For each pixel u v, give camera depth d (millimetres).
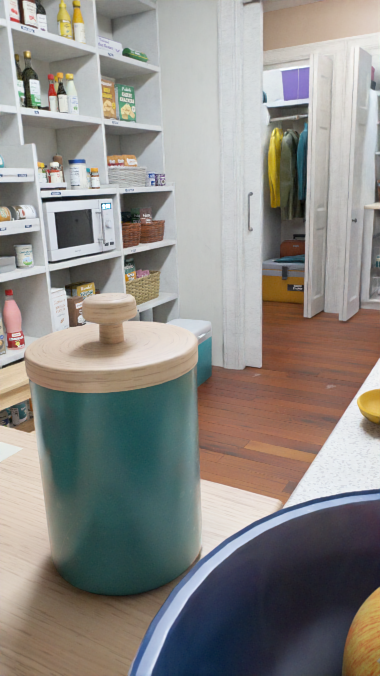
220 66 2858
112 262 2847
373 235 4505
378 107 4570
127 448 259
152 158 3202
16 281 2448
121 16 3055
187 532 293
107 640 258
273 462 2195
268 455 2253
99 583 280
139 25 3023
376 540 237
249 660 206
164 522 278
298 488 380
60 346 284
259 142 2923
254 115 2899
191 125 3050
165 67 3037
